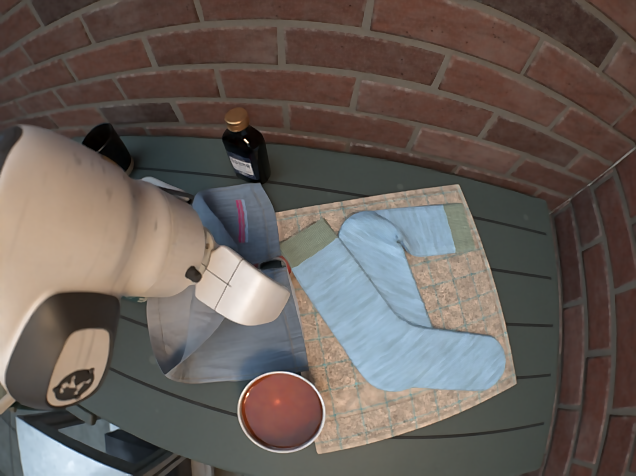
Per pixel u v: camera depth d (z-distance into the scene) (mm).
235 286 240
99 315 126
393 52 312
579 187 431
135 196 149
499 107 342
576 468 243
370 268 399
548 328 370
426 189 457
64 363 103
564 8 161
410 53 307
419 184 465
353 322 370
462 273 404
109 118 501
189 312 382
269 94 423
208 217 395
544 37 211
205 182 462
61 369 102
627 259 289
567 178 423
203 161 478
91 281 122
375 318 366
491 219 444
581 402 314
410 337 355
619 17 120
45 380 91
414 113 404
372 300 374
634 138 253
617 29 137
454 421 326
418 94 367
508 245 426
